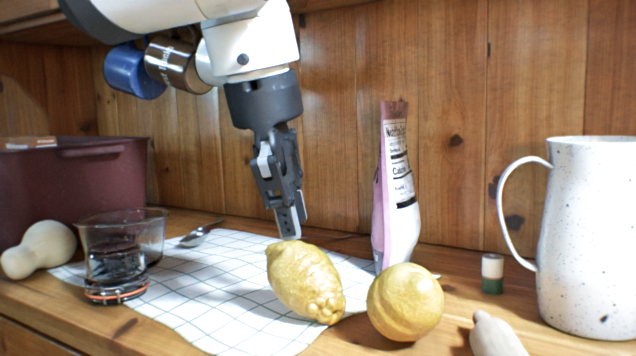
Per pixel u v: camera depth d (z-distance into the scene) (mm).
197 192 1242
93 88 1435
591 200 513
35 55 1305
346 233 990
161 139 1295
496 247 831
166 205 1320
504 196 812
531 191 787
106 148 923
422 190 894
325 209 1023
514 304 627
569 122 743
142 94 895
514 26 769
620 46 694
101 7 390
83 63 1407
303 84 1012
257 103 499
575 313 531
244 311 628
